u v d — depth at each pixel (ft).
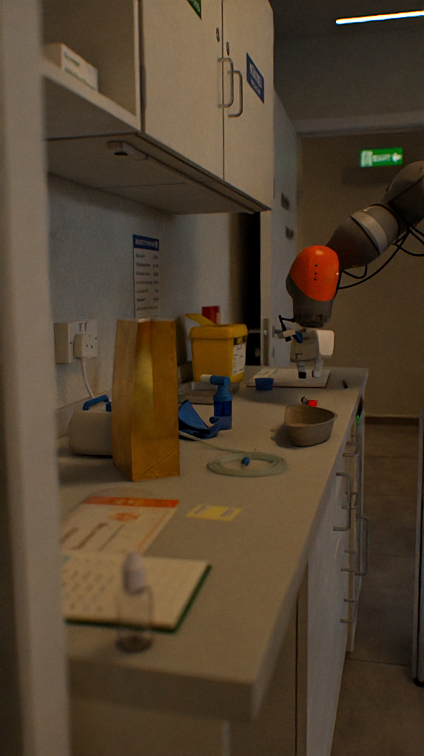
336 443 4.533
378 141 18.885
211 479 3.719
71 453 4.345
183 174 4.707
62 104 2.901
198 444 4.554
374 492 13.356
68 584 2.352
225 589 2.359
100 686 1.922
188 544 2.779
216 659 1.913
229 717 1.831
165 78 3.768
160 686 1.873
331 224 19.492
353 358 19.813
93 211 5.376
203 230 8.415
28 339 1.588
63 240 4.905
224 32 4.993
